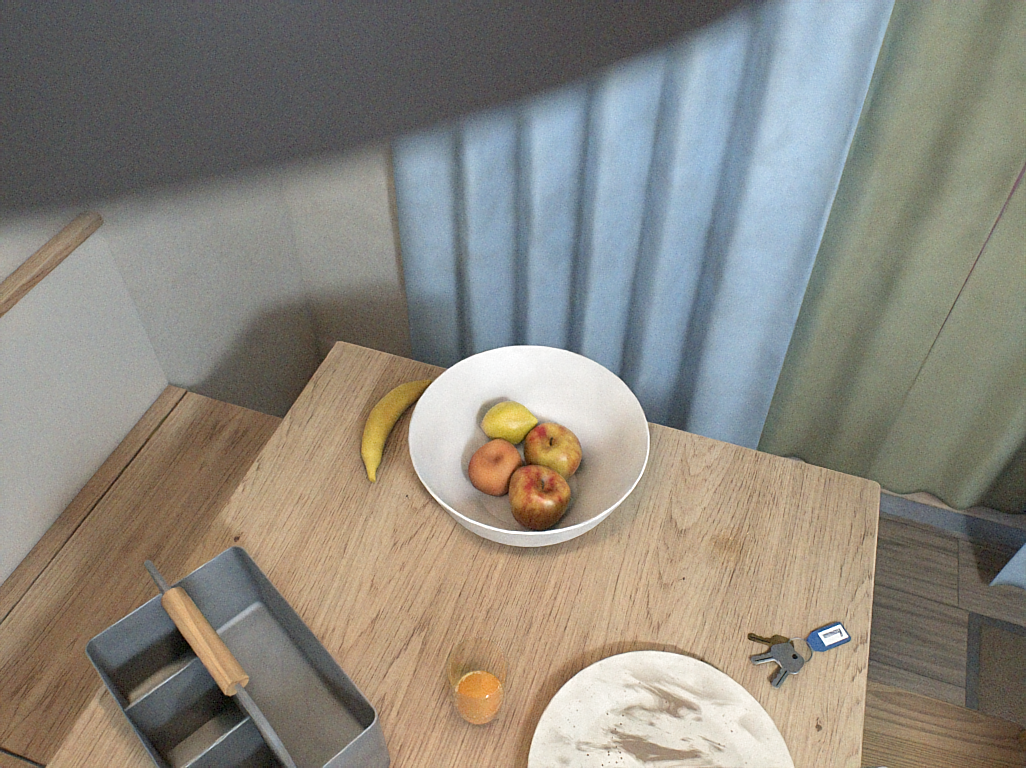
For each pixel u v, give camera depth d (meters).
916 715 1.223
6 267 1.224
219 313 1.767
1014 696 1.695
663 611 0.987
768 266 1.487
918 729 1.210
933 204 1.444
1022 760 1.183
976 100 1.305
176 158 0.074
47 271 1.251
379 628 0.969
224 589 0.926
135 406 1.542
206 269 1.685
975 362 1.641
